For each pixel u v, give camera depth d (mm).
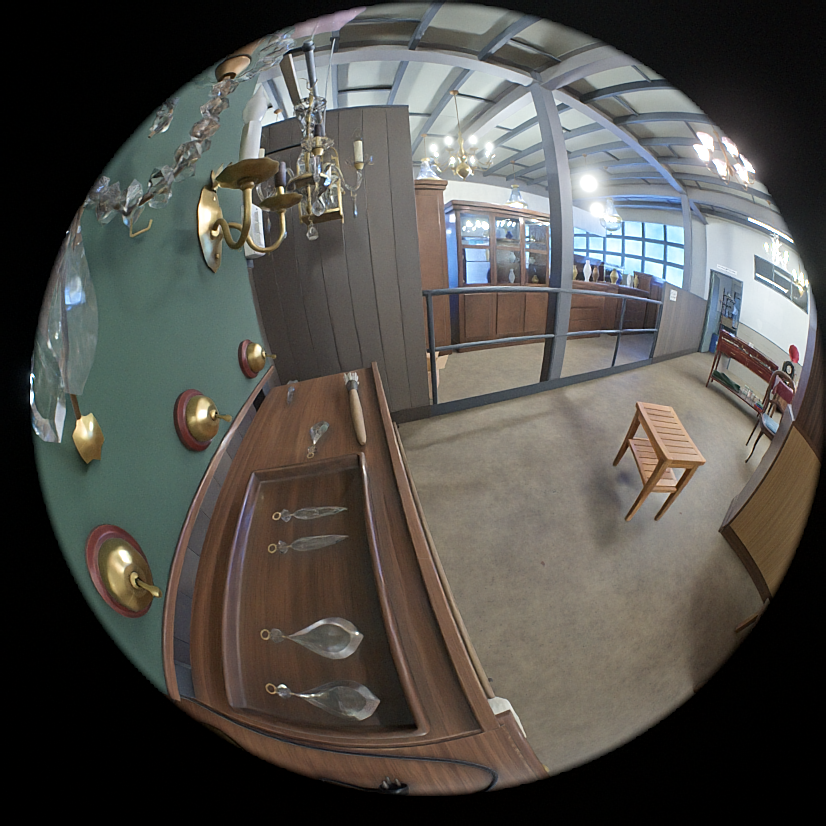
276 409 410
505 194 4070
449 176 3705
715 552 491
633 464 1290
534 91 741
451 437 1756
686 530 734
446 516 1198
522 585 820
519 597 773
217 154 140
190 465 175
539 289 1697
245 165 119
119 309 76
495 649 582
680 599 426
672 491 781
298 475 257
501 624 678
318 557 173
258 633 98
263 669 69
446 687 82
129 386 98
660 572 622
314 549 180
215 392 253
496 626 674
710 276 2328
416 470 1501
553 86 589
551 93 694
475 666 476
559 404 2012
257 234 343
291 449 312
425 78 868
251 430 354
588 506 1112
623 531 913
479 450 1617
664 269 3667
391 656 102
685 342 2894
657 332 2449
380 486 255
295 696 57
